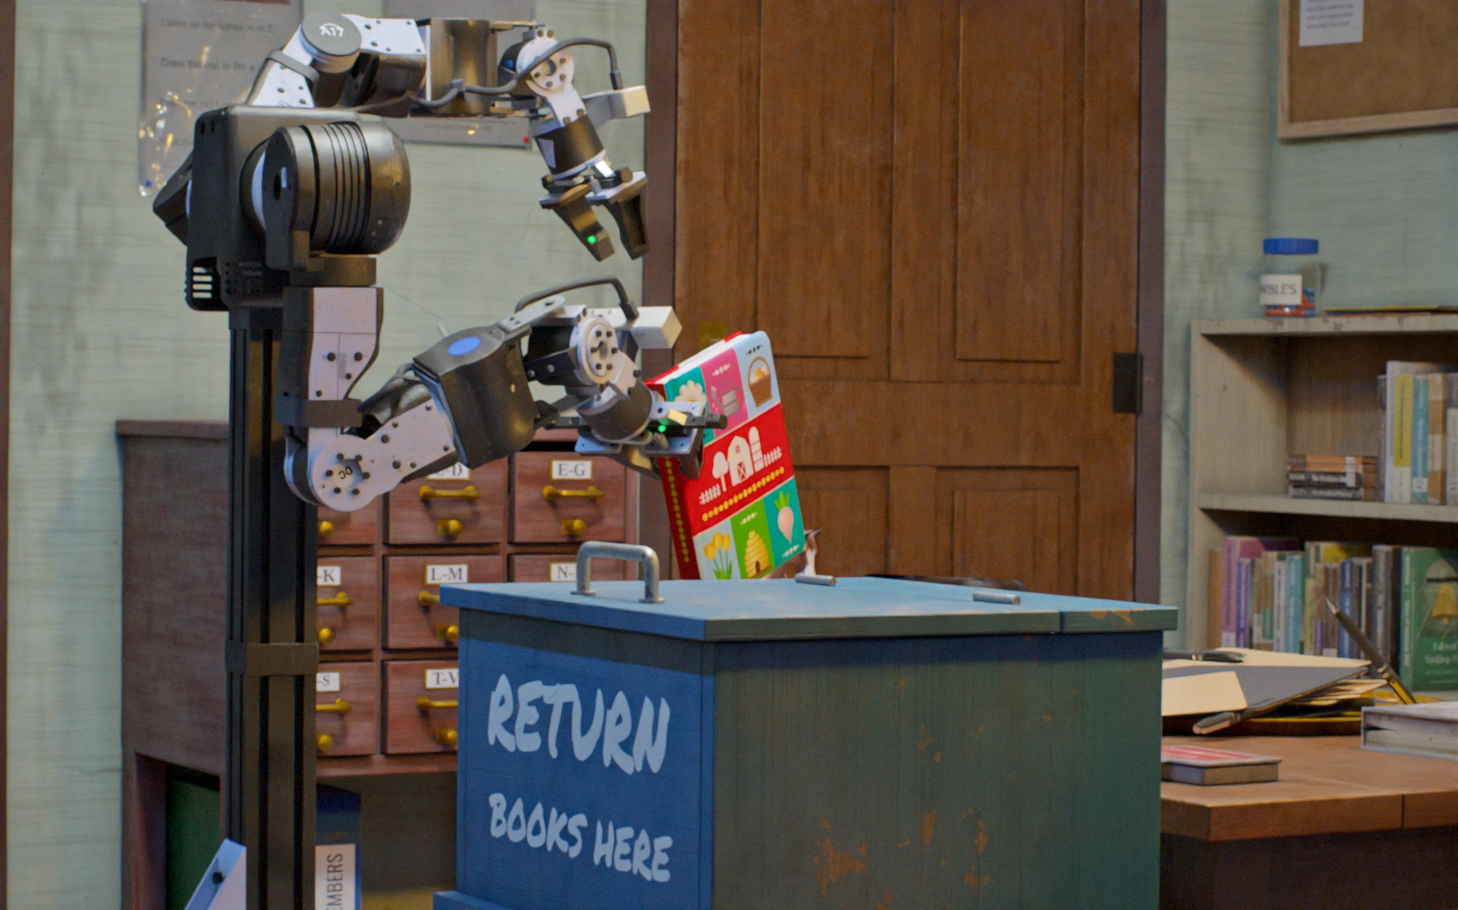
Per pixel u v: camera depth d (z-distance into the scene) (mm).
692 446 2846
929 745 2250
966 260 5057
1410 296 5040
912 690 2243
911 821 2245
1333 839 2480
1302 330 4984
